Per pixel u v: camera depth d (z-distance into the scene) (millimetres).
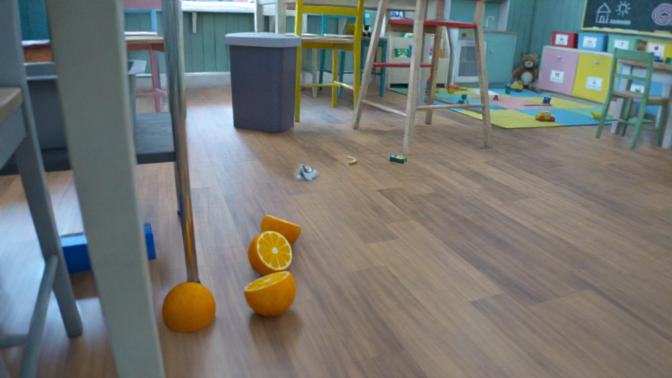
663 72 2265
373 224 1244
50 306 814
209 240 1110
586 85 3609
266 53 2045
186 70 3433
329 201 1388
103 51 308
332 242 1132
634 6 3459
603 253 1129
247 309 853
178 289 790
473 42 3991
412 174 1674
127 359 406
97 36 303
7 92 505
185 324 768
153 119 1046
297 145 1987
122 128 333
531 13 4516
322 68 3505
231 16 3421
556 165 1884
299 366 716
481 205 1412
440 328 824
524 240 1187
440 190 1525
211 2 3390
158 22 3230
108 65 313
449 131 2396
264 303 787
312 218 1264
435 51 2306
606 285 980
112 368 680
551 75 3947
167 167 1628
